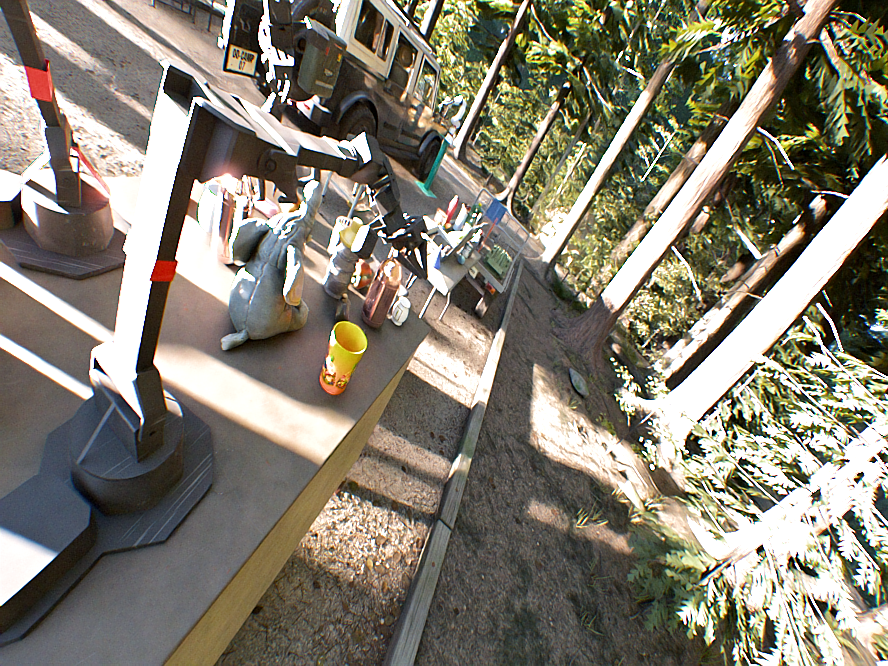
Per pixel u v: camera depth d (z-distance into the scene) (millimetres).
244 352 594
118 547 308
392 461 1794
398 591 1354
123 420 296
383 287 834
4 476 273
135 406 290
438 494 1850
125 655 264
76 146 445
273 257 576
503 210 4232
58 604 251
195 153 235
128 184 641
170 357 492
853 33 3069
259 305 581
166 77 219
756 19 3916
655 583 1598
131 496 321
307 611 1097
